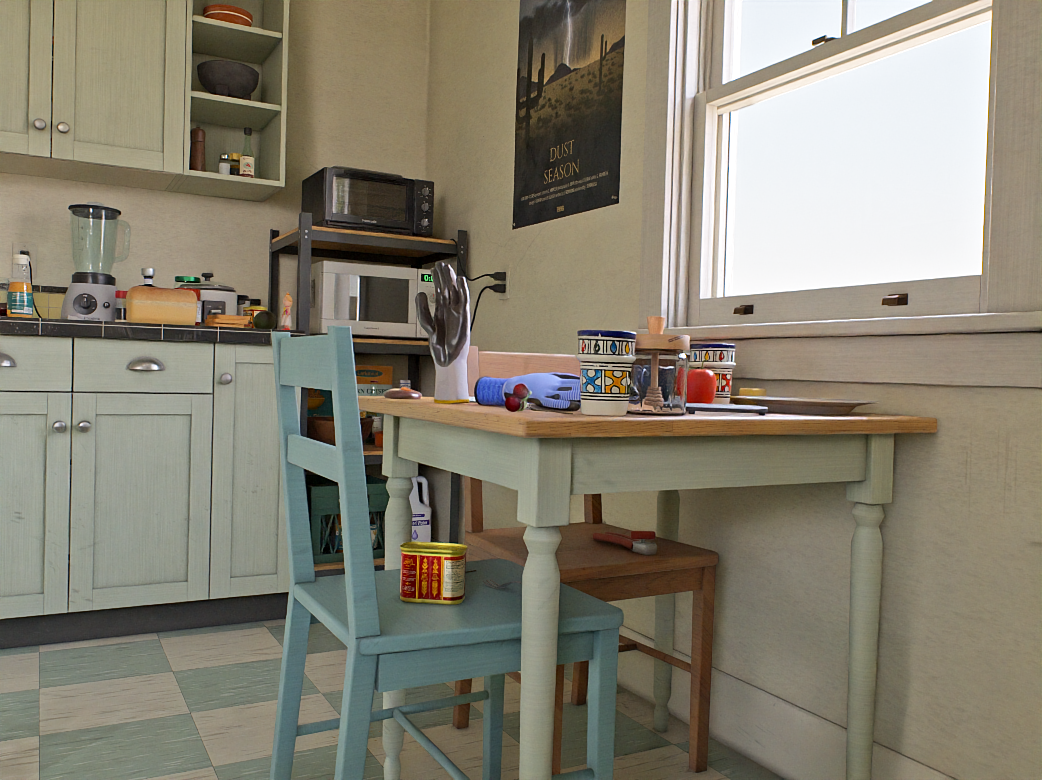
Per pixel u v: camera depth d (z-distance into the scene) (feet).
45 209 9.642
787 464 4.637
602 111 8.016
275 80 9.988
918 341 5.042
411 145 11.630
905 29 5.423
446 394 4.835
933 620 4.996
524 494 3.968
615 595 5.554
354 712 3.840
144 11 9.056
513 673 5.798
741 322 6.638
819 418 4.474
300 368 4.304
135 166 9.039
